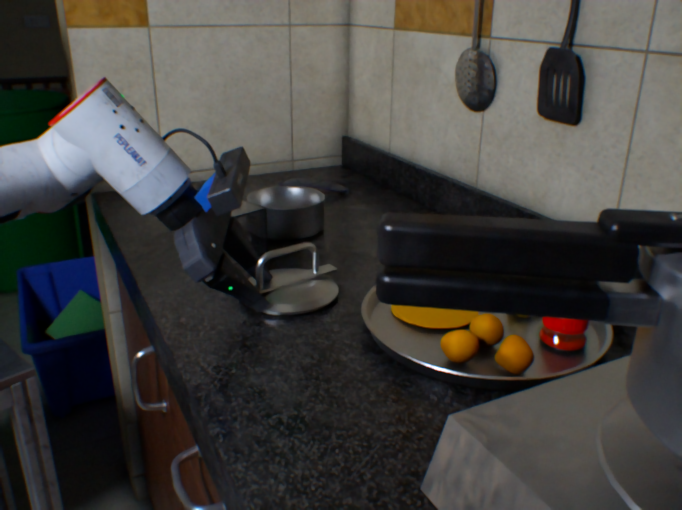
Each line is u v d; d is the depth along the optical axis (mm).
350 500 514
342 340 754
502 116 1032
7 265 2676
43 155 704
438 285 388
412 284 390
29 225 2659
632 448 447
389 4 1273
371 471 546
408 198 1289
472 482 452
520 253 371
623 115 826
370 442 582
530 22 943
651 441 455
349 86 1480
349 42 1445
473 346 691
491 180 1083
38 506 1094
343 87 1480
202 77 1324
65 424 1901
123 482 1678
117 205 1225
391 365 704
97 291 2438
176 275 923
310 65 1424
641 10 778
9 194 659
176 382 720
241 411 623
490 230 372
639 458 438
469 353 688
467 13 1066
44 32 4919
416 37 1209
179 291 873
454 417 479
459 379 659
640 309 377
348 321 798
